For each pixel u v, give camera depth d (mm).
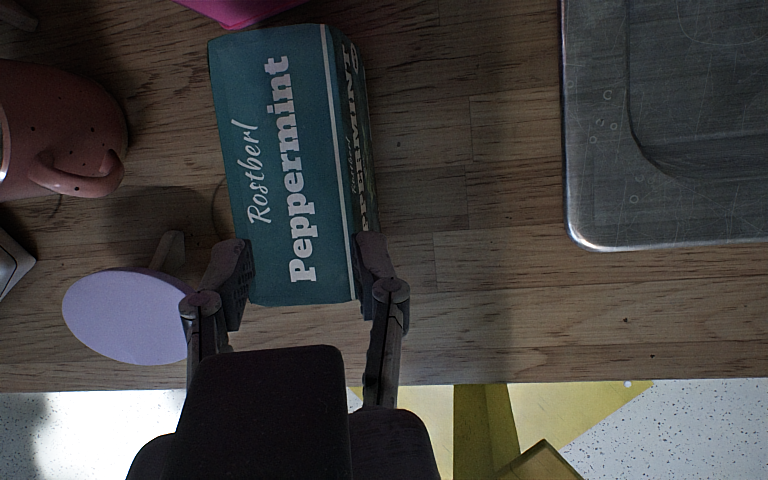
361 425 85
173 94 310
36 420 1557
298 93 221
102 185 263
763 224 271
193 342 119
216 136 312
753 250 279
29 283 358
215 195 321
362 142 262
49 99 256
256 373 68
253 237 239
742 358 292
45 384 376
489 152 289
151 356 288
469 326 314
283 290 243
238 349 343
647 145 429
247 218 237
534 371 314
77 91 279
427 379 326
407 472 77
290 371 68
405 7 279
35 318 364
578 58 267
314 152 226
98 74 315
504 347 313
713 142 409
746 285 283
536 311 305
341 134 222
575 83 270
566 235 292
